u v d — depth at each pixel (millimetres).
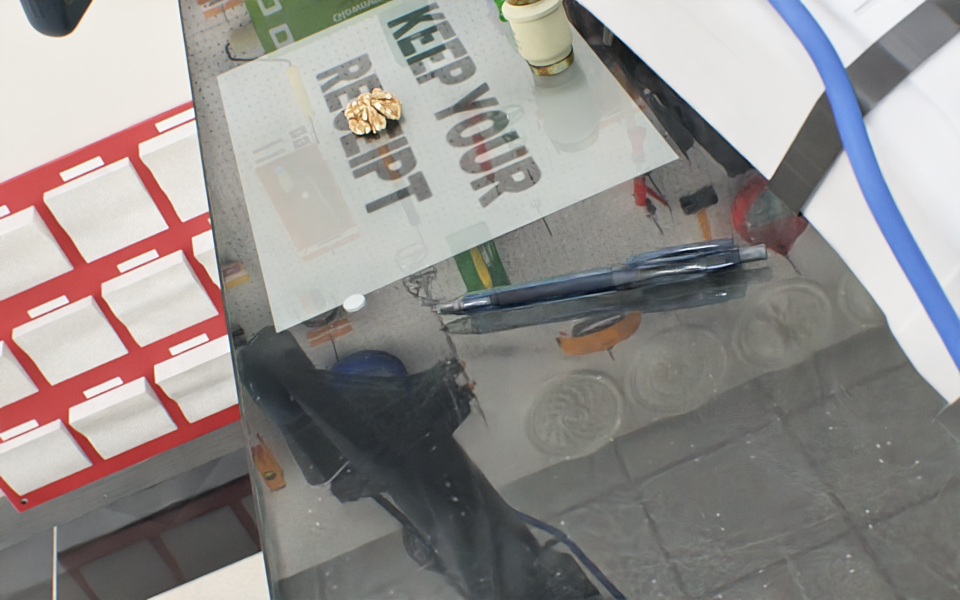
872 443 483
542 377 564
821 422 498
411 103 771
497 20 816
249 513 2085
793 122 315
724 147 647
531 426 544
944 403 486
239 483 2145
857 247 322
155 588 2023
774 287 562
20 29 1733
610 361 559
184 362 2050
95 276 1955
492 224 657
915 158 291
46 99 1795
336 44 860
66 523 2201
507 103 739
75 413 2058
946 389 316
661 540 480
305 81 834
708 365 539
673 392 534
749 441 502
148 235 1937
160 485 2201
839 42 300
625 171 656
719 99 332
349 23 877
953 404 317
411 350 604
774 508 475
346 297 648
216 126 827
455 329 606
